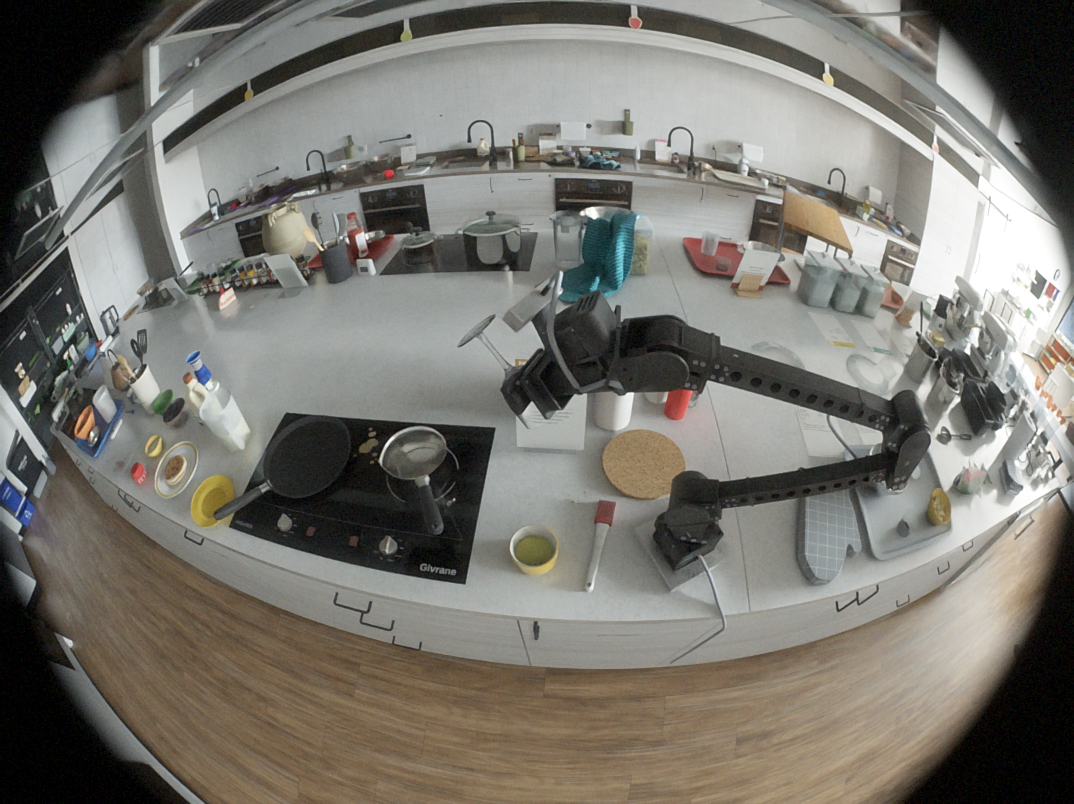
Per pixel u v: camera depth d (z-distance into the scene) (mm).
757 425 956
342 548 758
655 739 1077
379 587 704
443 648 1195
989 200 1745
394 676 1307
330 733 1058
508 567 739
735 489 586
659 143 3125
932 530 620
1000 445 717
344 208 3213
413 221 3547
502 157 3271
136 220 3231
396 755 1034
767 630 865
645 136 3123
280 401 1085
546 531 750
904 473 393
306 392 1108
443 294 1445
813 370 1097
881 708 777
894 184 2626
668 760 990
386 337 1276
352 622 1144
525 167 2933
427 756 1048
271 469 894
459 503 840
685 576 686
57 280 1914
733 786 801
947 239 2237
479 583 716
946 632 867
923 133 1563
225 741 816
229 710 980
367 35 2025
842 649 1153
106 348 1553
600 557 746
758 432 939
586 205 3074
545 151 3278
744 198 2807
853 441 886
